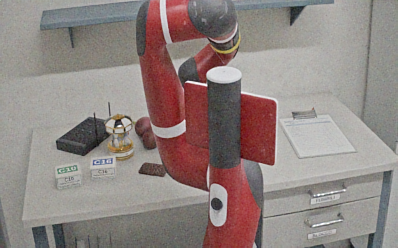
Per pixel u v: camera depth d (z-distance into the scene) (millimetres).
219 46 1449
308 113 2177
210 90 1270
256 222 1417
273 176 1799
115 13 1913
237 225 1390
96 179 1800
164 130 1430
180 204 1714
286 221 1861
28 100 2124
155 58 1304
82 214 1650
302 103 2303
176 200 1706
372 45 2316
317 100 2326
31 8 1993
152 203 1690
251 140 1322
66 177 1748
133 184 1780
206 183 1445
